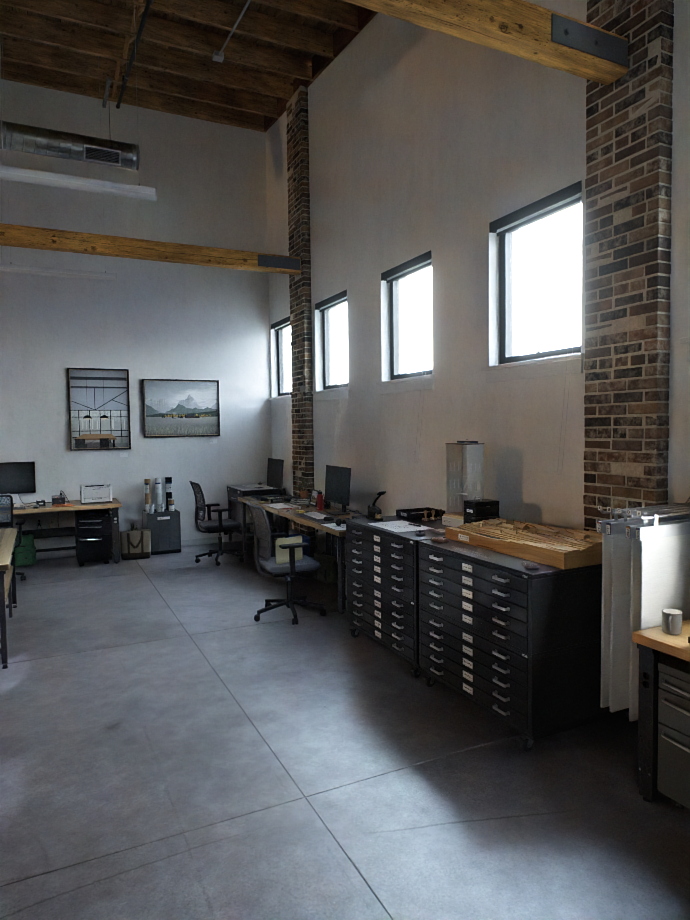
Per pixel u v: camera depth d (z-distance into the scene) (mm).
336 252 7203
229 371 9151
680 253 3357
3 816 2724
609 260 3659
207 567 7548
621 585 2998
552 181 4168
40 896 2253
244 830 2607
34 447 8066
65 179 4498
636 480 3532
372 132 6346
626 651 3030
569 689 3222
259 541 5418
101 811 2750
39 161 7965
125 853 2476
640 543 2887
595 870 2346
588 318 3804
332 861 2414
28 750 3284
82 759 3187
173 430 8788
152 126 8549
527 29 3179
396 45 5875
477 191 4876
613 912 2144
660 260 3381
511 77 4488
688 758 2583
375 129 6289
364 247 6585
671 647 2591
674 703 2632
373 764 3102
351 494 7066
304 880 2315
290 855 2451
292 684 4081
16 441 7973
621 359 3605
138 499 8658
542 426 4329
